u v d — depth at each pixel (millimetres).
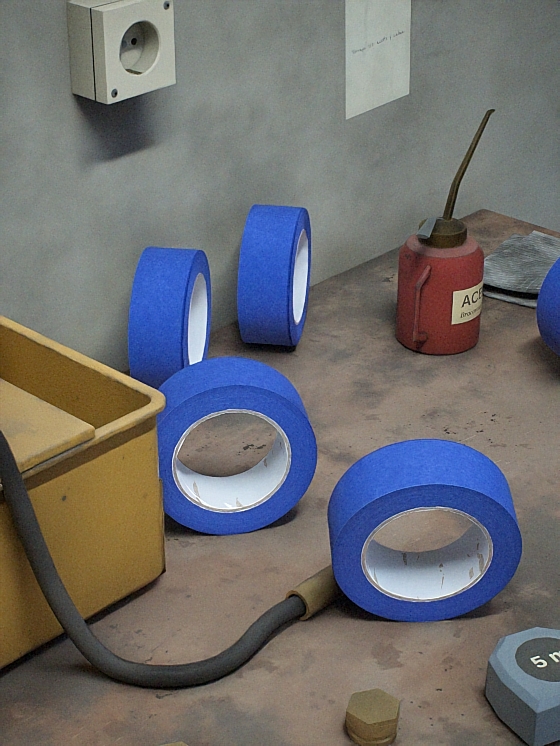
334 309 1416
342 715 929
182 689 949
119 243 1260
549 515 1118
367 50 1410
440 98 1515
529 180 1681
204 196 1315
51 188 1188
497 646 936
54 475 928
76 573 970
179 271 1214
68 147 1188
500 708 917
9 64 1122
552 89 1656
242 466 1177
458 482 942
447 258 1299
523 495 1142
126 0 1144
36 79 1144
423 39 1465
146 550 1013
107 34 1127
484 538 989
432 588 1003
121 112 1216
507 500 966
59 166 1187
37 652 981
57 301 1231
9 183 1157
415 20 1447
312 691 948
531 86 1624
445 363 1324
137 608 1021
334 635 996
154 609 1020
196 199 1309
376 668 967
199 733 915
